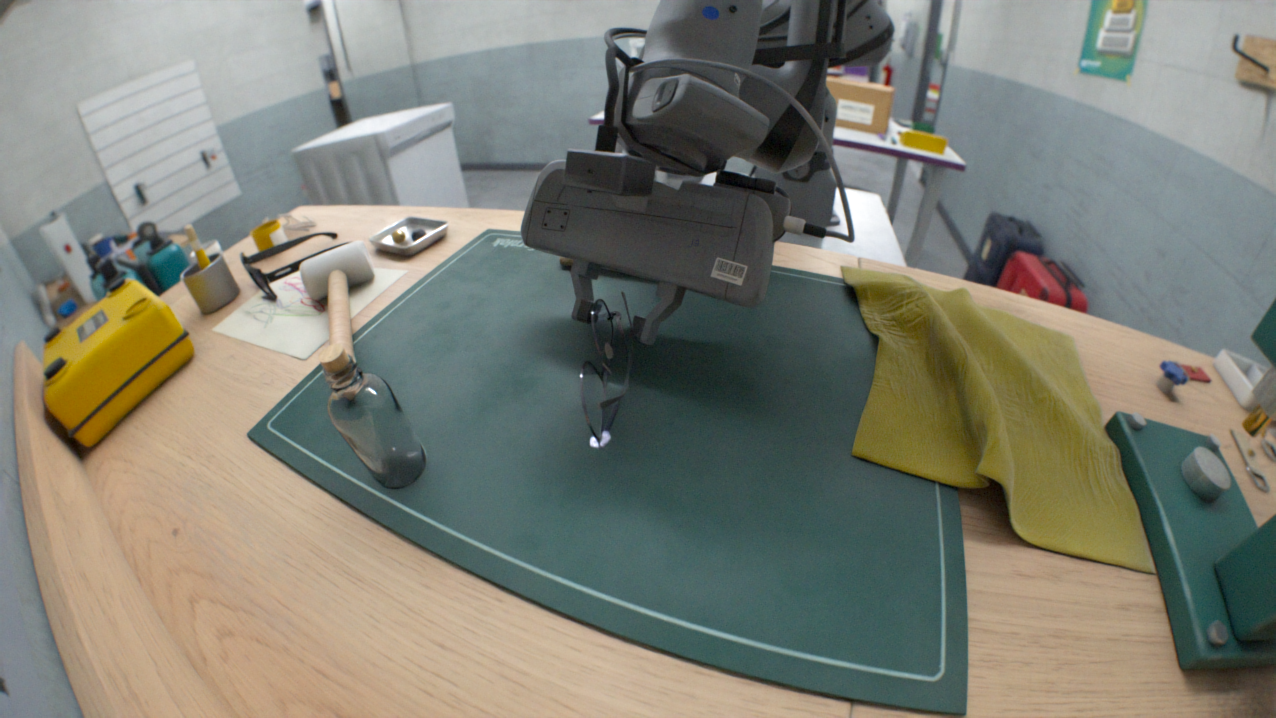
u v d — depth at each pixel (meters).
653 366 0.332
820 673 0.166
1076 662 0.138
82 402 0.255
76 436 0.252
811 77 0.328
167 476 0.255
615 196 0.290
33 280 1.124
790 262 0.453
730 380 0.317
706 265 0.285
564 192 0.332
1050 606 0.166
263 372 0.354
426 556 0.223
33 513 0.121
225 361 0.372
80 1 0.851
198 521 0.227
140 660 0.111
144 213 1.690
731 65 0.252
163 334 0.335
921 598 0.185
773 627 0.186
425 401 0.313
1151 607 0.142
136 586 0.174
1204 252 0.572
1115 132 0.906
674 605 0.198
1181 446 0.198
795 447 0.268
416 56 3.300
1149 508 0.179
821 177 0.664
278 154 2.491
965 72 2.325
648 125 0.276
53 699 0.056
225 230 2.274
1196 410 0.244
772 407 0.294
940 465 0.244
